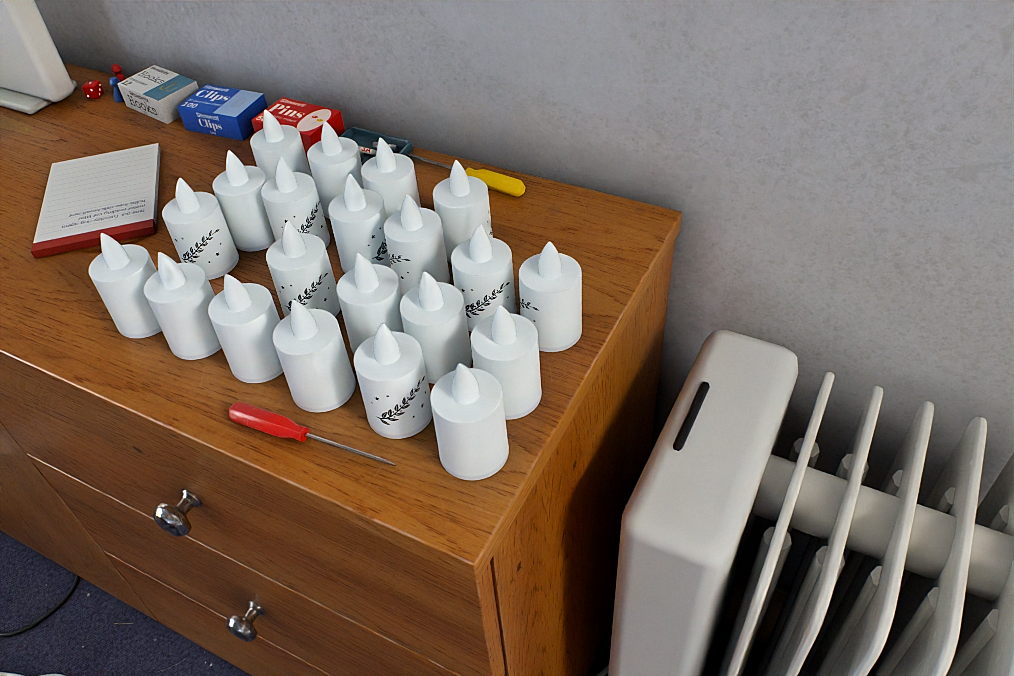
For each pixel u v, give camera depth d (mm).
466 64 737
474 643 586
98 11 928
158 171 795
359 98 827
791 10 574
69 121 884
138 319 619
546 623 722
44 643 1199
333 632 739
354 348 597
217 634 985
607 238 687
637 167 725
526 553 590
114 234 717
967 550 564
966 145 579
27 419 749
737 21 597
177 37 895
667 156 702
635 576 627
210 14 847
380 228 642
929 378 727
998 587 581
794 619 673
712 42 616
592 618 939
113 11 916
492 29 700
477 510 505
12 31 840
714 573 577
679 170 706
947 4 525
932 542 596
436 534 495
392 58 773
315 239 613
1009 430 724
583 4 645
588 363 587
